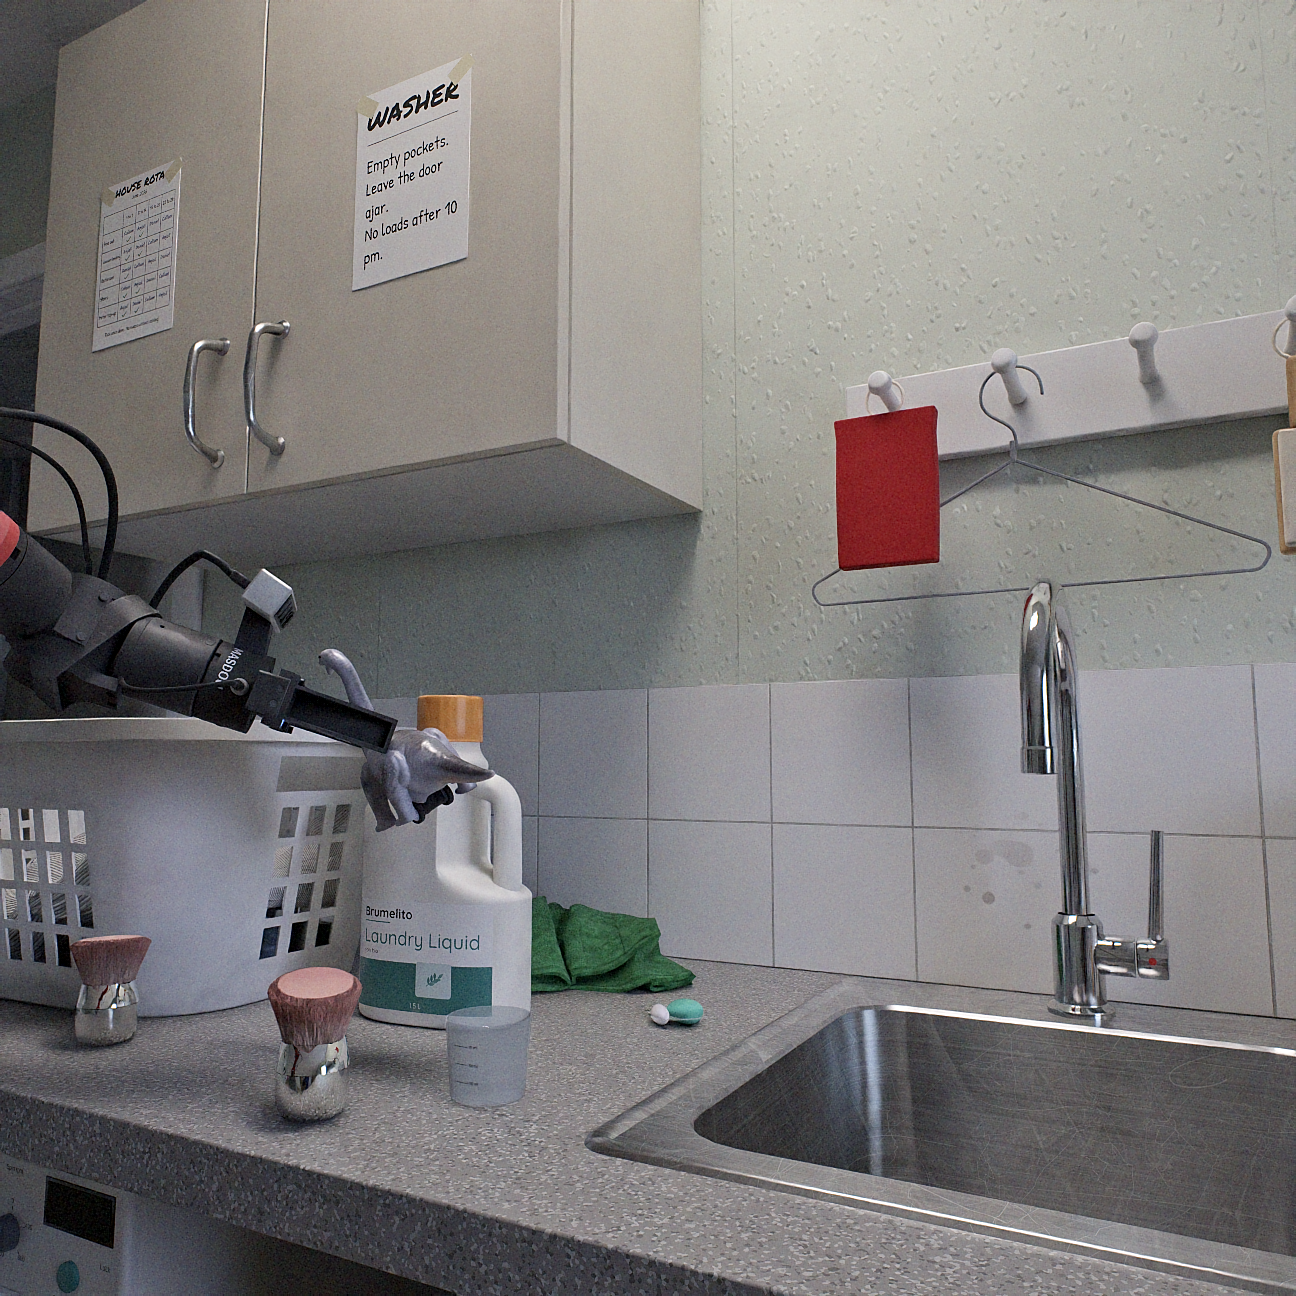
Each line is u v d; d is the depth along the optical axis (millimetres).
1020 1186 824
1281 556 893
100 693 680
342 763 1163
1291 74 927
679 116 1168
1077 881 870
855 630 1070
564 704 1226
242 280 1130
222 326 1139
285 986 622
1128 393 947
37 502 1275
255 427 1046
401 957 838
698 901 1117
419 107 1025
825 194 1135
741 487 1149
